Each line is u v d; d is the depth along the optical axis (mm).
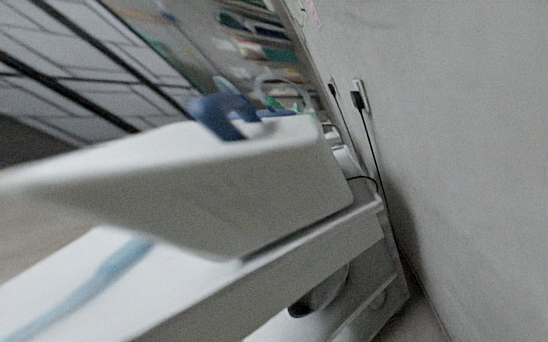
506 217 158
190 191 199
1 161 1785
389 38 214
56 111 2262
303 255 284
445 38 140
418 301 807
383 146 451
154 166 182
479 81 127
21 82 2147
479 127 144
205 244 226
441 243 348
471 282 290
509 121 119
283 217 265
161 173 184
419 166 290
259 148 216
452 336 607
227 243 238
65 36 2155
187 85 2432
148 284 258
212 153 198
